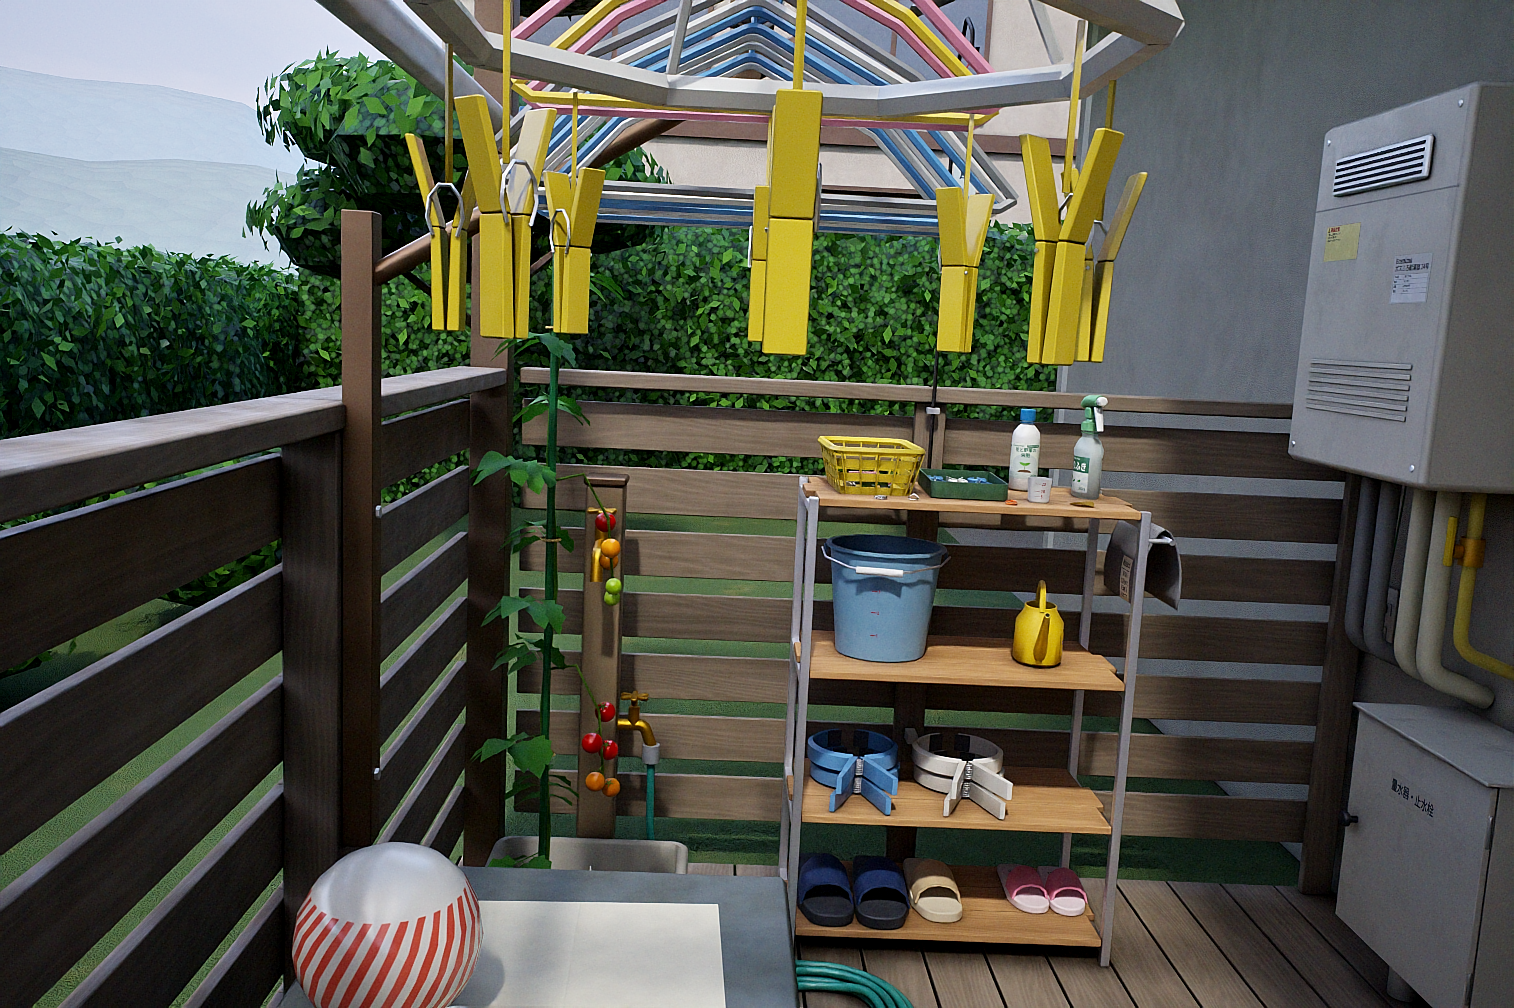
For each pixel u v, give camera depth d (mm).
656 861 2568
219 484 1281
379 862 1084
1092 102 5000
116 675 1080
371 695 1509
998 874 2690
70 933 1025
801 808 2379
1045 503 2365
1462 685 2277
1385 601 2453
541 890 1397
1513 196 2012
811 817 2382
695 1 995
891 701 2750
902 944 2487
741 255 7654
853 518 2687
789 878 2398
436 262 401
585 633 2520
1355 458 2293
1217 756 2786
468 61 432
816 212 300
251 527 1373
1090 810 2478
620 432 2648
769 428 2654
